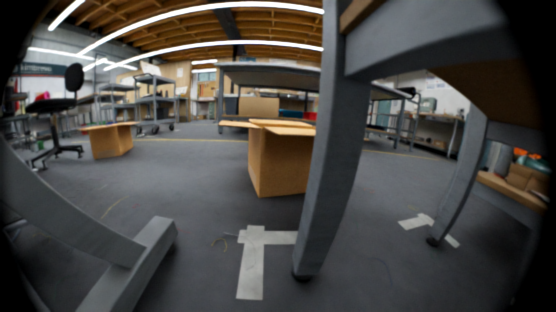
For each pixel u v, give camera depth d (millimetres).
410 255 220
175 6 1533
